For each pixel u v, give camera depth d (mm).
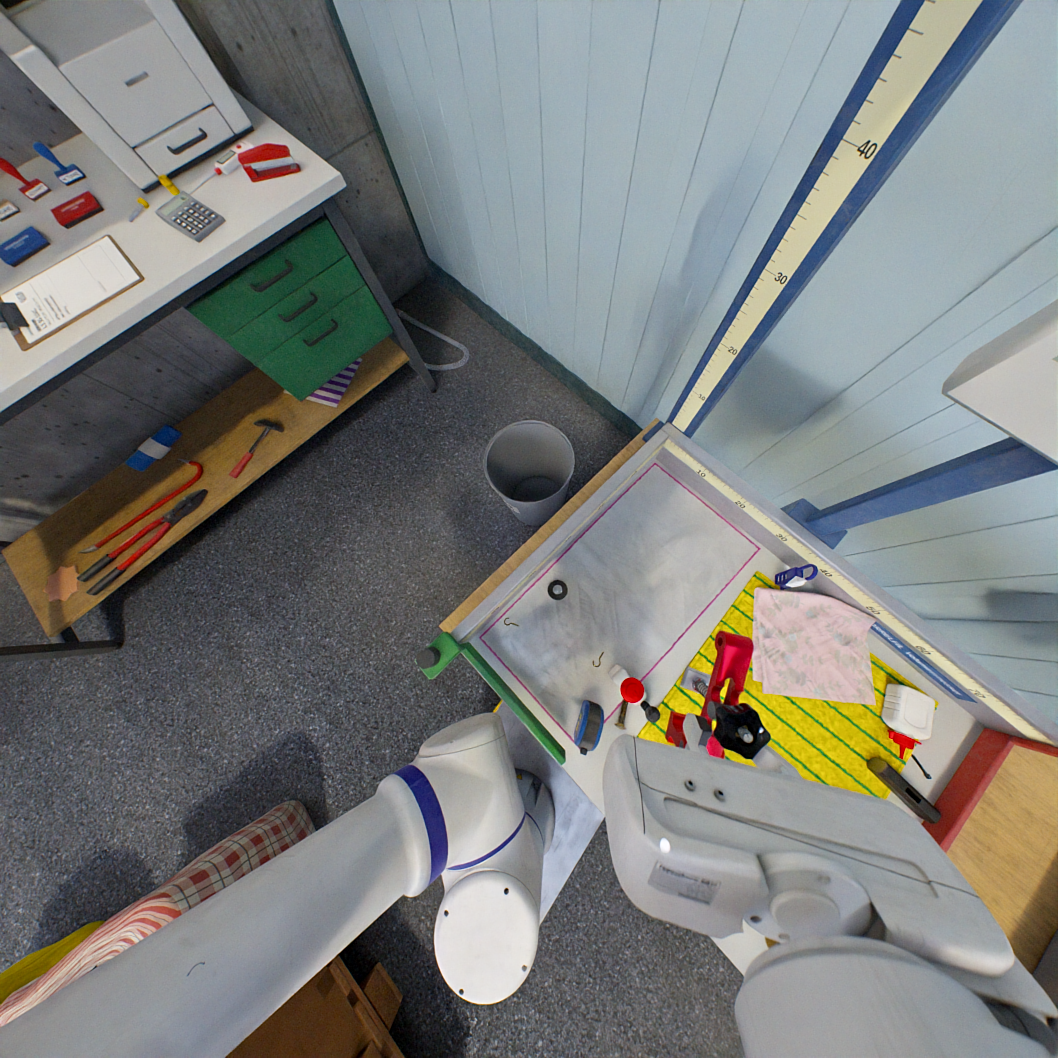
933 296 583
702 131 642
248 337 1024
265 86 1102
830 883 153
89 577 1343
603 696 616
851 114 245
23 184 913
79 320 780
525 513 1305
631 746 213
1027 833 552
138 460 1429
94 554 1387
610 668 628
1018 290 511
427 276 1939
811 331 756
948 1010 106
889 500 441
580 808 729
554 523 717
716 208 719
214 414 1543
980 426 662
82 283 804
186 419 1541
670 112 661
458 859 484
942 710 592
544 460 1446
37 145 838
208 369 1633
